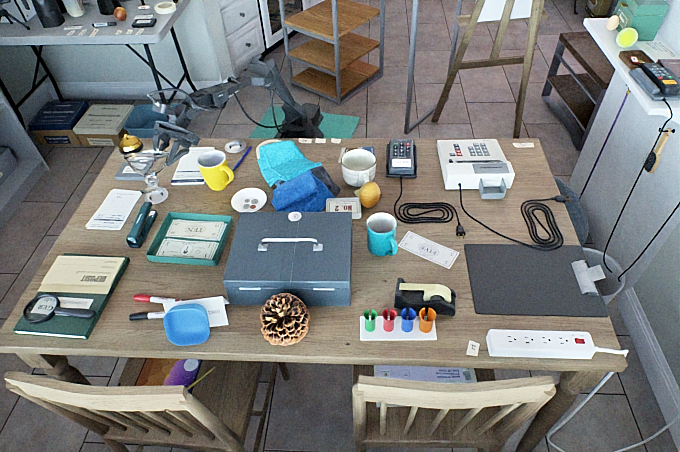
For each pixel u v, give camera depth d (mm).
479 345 1083
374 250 1264
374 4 4348
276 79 1625
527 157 1547
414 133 2926
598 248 2206
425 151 1590
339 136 1989
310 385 1814
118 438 1261
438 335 1104
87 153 2913
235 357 1103
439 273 1231
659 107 1422
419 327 1107
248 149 1622
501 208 1388
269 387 1596
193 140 1344
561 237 1294
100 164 2830
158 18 2479
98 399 916
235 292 1144
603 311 1128
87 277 1236
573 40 2759
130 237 1313
